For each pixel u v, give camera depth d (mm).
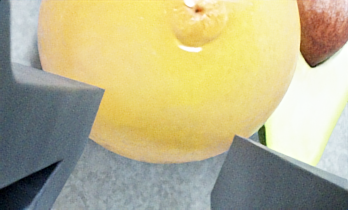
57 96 74
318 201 74
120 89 204
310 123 284
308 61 279
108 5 201
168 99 203
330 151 334
